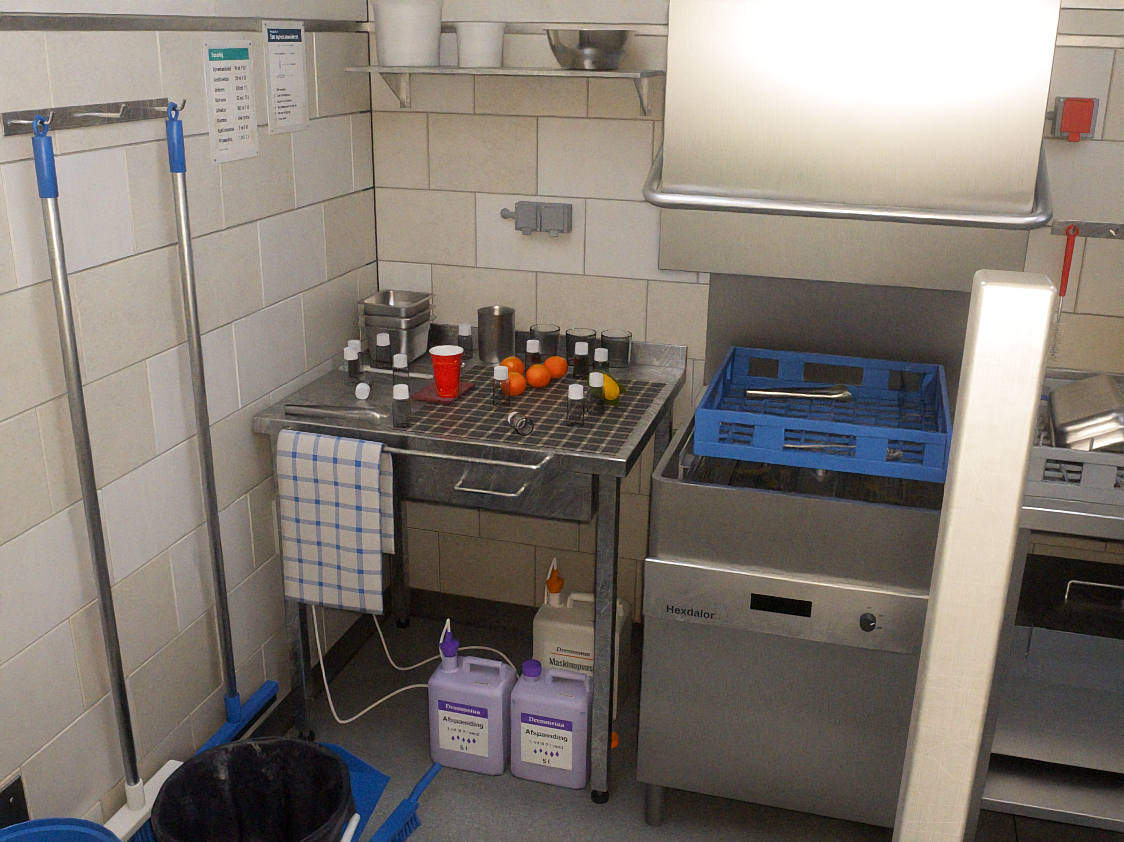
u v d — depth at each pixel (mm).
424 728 2807
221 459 2361
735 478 2603
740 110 1888
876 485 2346
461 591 3269
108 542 2025
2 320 1708
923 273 1889
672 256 2004
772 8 1821
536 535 3136
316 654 2895
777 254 1949
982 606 388
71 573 1928
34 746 1876
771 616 2179
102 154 1890
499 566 3204
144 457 2099
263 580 2588
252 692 2590
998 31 1736
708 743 2333
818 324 2644
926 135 1817
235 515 2439
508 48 2715
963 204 1835
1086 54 2363
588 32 2420
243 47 2264
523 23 2689
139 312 2038
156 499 2150
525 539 3150
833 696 2214
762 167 1909
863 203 1880
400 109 2844
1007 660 2139
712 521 2166
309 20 2521
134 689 2140
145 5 1953
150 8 1968
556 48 2480
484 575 3228
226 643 2366
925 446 2097
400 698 2933
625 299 2839
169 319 2130
